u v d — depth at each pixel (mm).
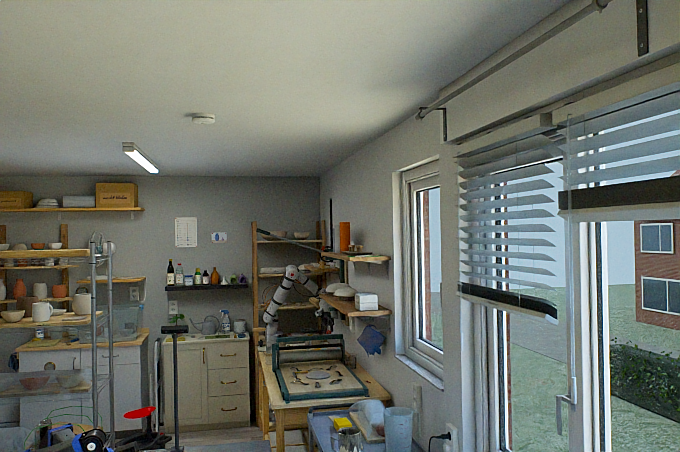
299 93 2307
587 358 1558
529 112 1700
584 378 1555
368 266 3700
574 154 1574
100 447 1495
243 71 1981
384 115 2774
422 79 2130
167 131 3086
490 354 2173
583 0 1359
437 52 1811
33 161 4173
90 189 5240
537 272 1688
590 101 1390
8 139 3232
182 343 4991
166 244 5373
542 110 1634
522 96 1650
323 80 2118
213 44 1694
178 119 2775
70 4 1381
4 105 2409
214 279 5334
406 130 2888
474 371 2256
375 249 3547
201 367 5034
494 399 2146
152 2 1380
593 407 1552
